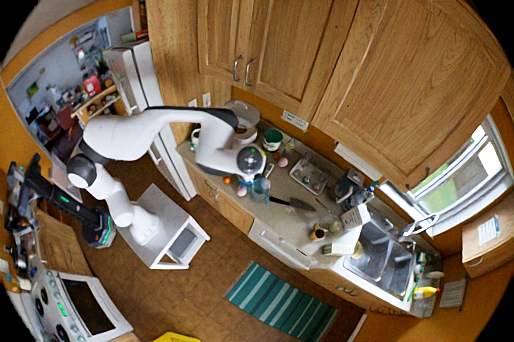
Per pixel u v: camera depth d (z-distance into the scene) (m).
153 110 0.300
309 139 1.082
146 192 0.898
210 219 1.723
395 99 0.347
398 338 0.451
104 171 0.390
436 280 0.554
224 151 0.368
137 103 0.654
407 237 0.621
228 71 0.712
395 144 0.436
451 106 0.196
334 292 1.247
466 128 0.174
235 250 1.568
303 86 0.554
